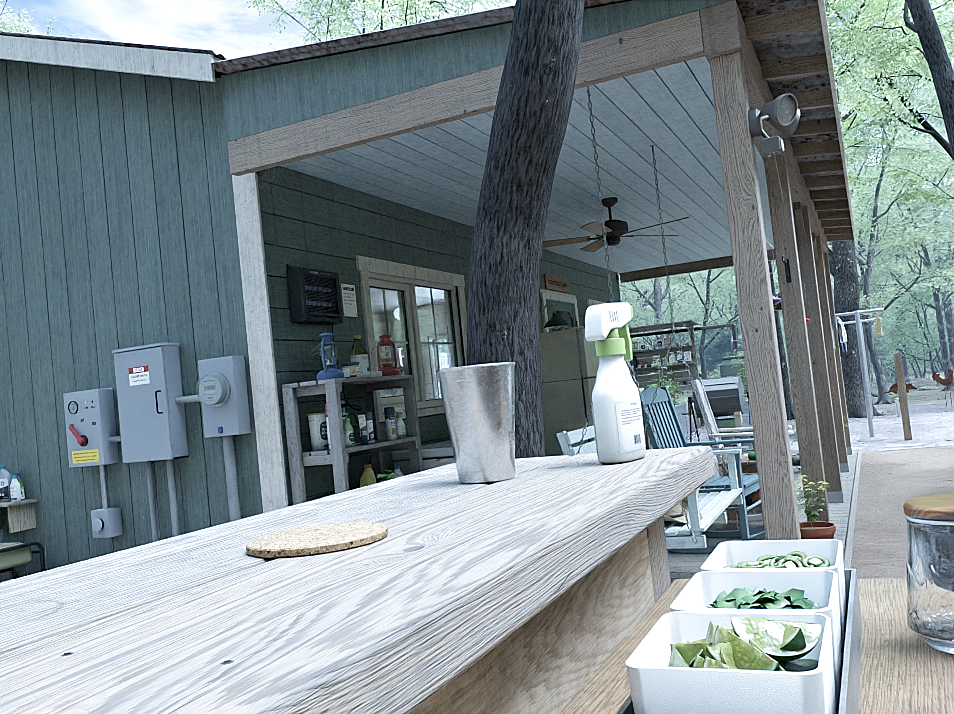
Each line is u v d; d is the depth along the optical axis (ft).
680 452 3.330
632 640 2.717
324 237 16.731
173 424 15.385
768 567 2.502
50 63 15.687
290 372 15.272
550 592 1.705
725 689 1.612
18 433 17.603
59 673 1.126
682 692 1.647
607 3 11.617
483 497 2.548
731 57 11.035
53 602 1.616
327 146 13.541
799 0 11.653
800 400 16.535
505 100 10.398
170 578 1.742
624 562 2.857
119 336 16.381
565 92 10.328
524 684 2.008
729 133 11.050
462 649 1.341
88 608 1.527
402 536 1.971
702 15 11.059
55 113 17.099
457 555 1.666
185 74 14.308
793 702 1.561
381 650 1.136
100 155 16.571
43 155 17.253
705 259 35.198
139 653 1.184
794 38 12.927
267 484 14.824
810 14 11.361
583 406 23.143
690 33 11.126
